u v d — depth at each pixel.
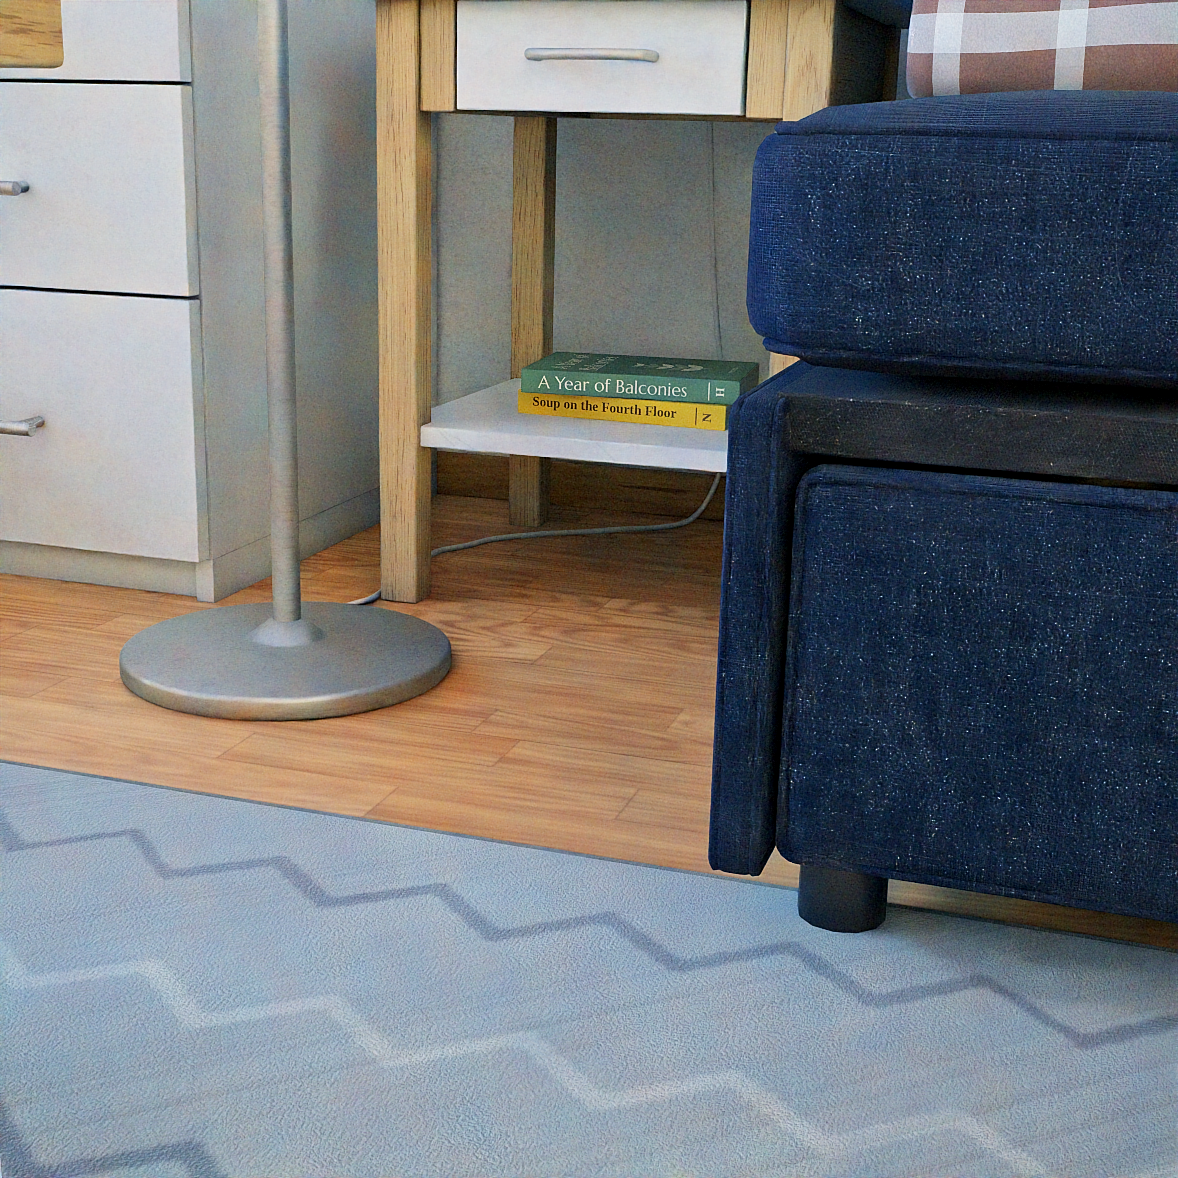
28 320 1.430
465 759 1.117
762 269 0.755
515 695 1.246
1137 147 0.688
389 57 1.360
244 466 1.490
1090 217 0.696
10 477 1.477
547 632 1.405
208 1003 0.788
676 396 1.468
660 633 1.410
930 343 0.732
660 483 1.836
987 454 0.754
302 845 0.964
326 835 0.979
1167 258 0.690
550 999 0.800
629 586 1.555
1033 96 0.734
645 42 1.297
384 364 1.429
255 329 1.483
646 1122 0.702
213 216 1.396
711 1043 0.765
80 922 0.865
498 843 0.974
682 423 1.469
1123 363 0.711
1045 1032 0.781
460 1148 0.681
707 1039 0.768
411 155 1.374
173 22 1.319
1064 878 0.776
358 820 1.003
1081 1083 0.740
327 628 1.314
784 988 0.816
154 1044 0.752
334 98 1.580
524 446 1.417
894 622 0.772
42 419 1.449
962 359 0.736
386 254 1.403
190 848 0.957
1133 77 1.057
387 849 0.962
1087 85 1.069
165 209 1.362
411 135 1.370
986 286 0.716
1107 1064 0.755
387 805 1.038
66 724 1.163
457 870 0.937
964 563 0.755
